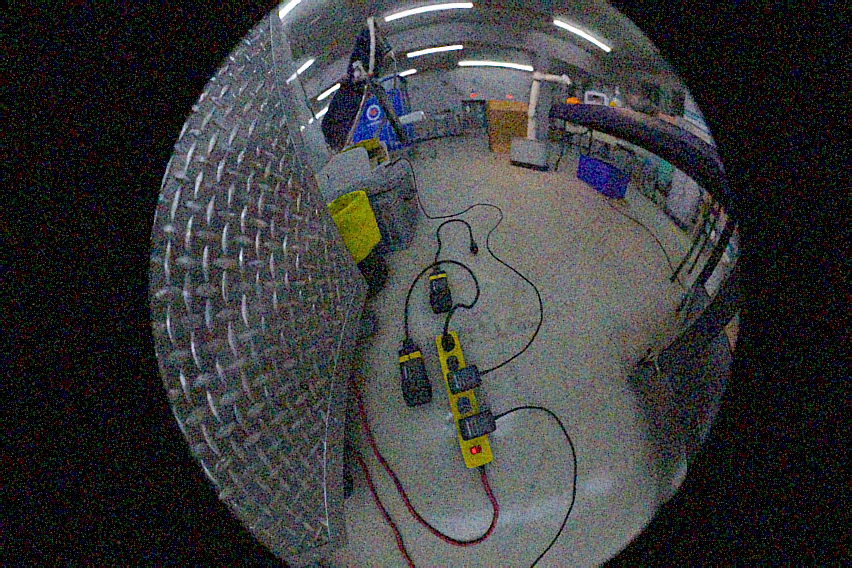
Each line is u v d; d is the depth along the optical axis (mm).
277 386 109
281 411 100
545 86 2776
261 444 51
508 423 274
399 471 226
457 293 525
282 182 141
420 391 314
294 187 168
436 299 470
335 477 123
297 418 120
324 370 205
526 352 370
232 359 58
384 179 515
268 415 79
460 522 138
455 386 293
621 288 406
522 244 636
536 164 1373
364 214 414
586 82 2802
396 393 350
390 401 337
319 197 233
